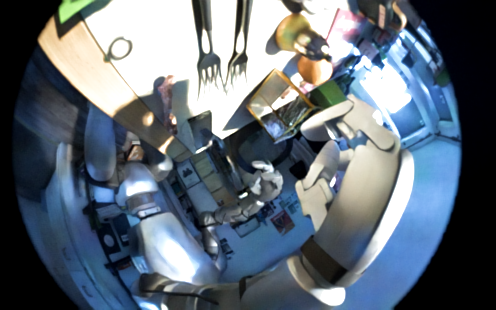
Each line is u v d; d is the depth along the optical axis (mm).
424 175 521
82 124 577
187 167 2307
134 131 159
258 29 128
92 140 216
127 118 134
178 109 182
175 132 153
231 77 178
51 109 268
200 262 281
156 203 1663
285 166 2362
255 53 165
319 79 204
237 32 121
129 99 117
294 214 2090
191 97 178
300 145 2104
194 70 141
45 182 375
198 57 128
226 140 1970
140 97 125
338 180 2237
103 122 257
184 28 89
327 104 751
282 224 2038
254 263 1817
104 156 240
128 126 145
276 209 2129
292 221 2044
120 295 273
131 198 293
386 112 1521
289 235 1971
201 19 89
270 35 144
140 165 359
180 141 264
